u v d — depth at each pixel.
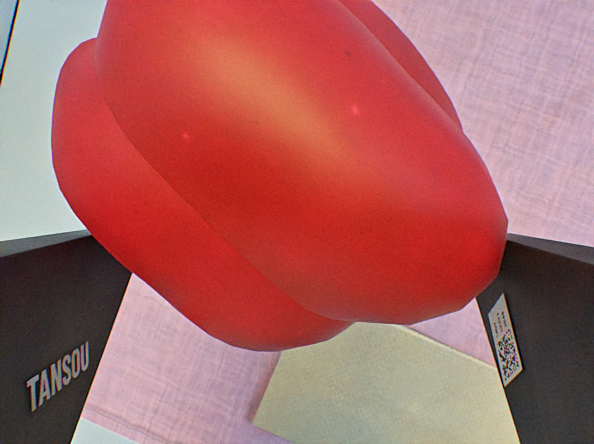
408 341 0.281
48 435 0.080
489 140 0.285
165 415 0.296
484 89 0.286
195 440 0.294
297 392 0.285
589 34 0.282
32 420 0.075
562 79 0.283
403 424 0.280
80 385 0.091
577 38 0.283
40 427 0.077
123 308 0.299
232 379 0.294
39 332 0.077
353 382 0.282
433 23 0.289
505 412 0.277
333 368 0.284
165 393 0.296
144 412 0.297
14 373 0.070
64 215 0.304
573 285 0.069
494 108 0.286
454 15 0.288
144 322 0.298
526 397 0.084
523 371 0.085
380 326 0.283
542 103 0.284
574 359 0.069
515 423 0.088
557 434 0.073
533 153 0.283
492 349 0.100
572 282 0.070
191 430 0.295
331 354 0.284
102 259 0.100
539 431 0.079
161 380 0.297
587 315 0.066
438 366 0.280
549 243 0.087
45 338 0.078
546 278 0.077
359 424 0.282
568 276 0.071
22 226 0.306
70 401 0.087
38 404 0.077
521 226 0.283
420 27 0.290
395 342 0.282
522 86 0.285
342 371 0.283
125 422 0.298
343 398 0.283
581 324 0.067
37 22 0.308
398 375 0.282
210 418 0.294
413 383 0.281
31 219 0.306
